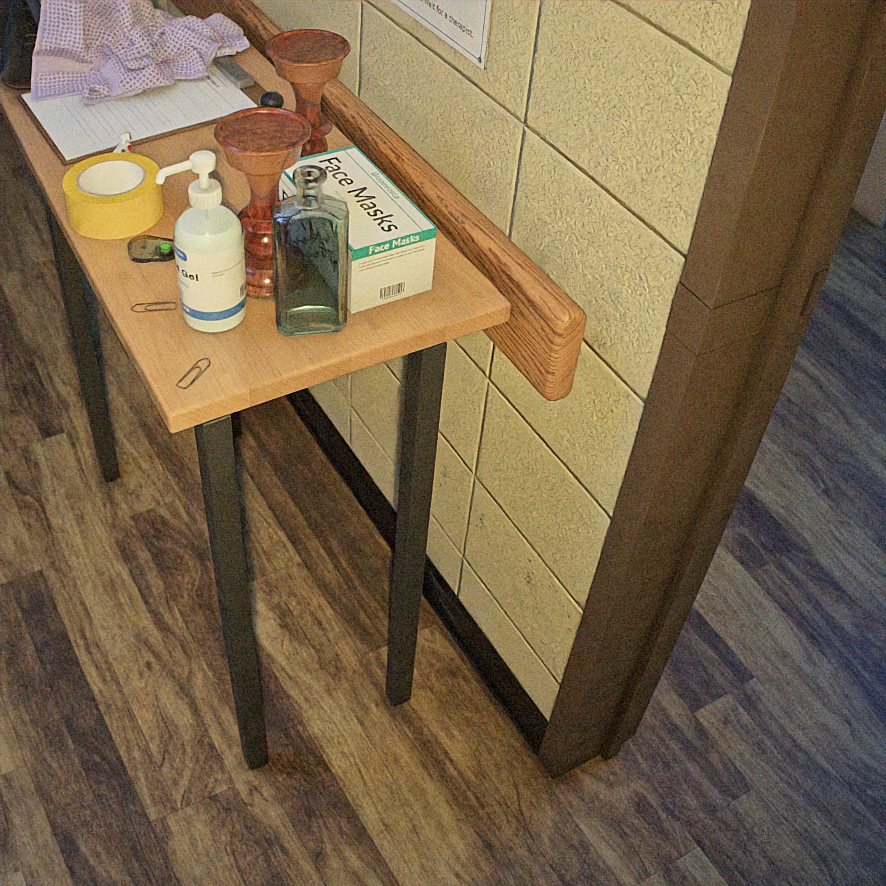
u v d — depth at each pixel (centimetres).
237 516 125.9
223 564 130.7
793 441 235.5
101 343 242.6
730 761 178.9
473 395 156.0
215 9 172.7
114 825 163.3
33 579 195.5
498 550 166.4
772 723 184.6
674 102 97.5
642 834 168.7
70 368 236.2
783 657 194.7
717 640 196.7
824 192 96.0
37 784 166.8
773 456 231.7
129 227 121.5
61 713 176.5
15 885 154.3
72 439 221.1
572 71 109.4
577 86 109.6
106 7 143.3
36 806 164.1
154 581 197.6
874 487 227.2
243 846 162.9
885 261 289.8
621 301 116.4
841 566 211.0
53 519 205.9
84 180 123.4
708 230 98.1
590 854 165.8
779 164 91.7
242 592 136.7
